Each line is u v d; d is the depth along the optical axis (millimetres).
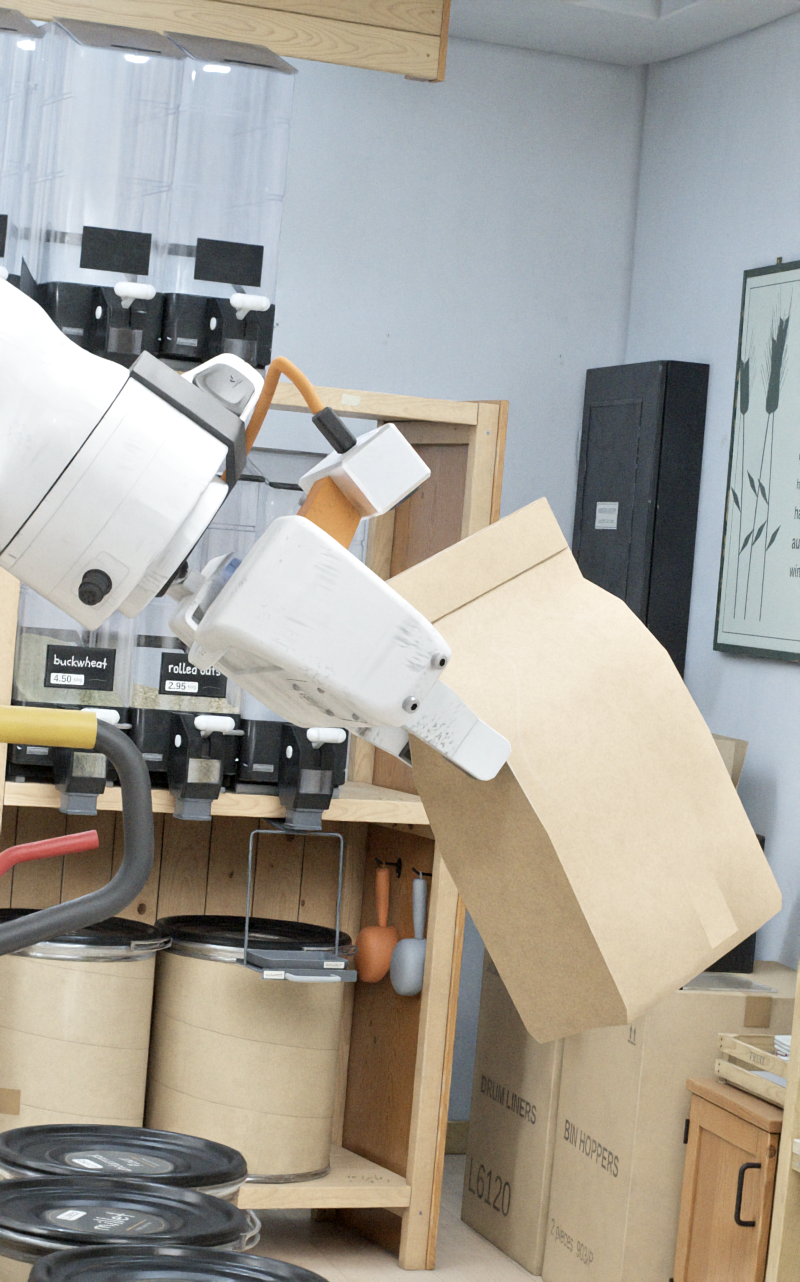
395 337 7034
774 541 6226
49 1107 5673
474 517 5917
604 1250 5576
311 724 1229
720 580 6500
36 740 2694
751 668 6356
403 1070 6119
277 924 6184
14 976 5675
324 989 5911
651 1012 5455
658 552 6709
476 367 7126
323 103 6921
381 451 1137
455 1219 6479
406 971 5986
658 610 6715
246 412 1188
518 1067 6183
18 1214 3689
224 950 5828
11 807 6042
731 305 6616
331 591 1079
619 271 7270
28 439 1114
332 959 5757
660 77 7167
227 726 5554
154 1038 5954
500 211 7127
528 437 7194
